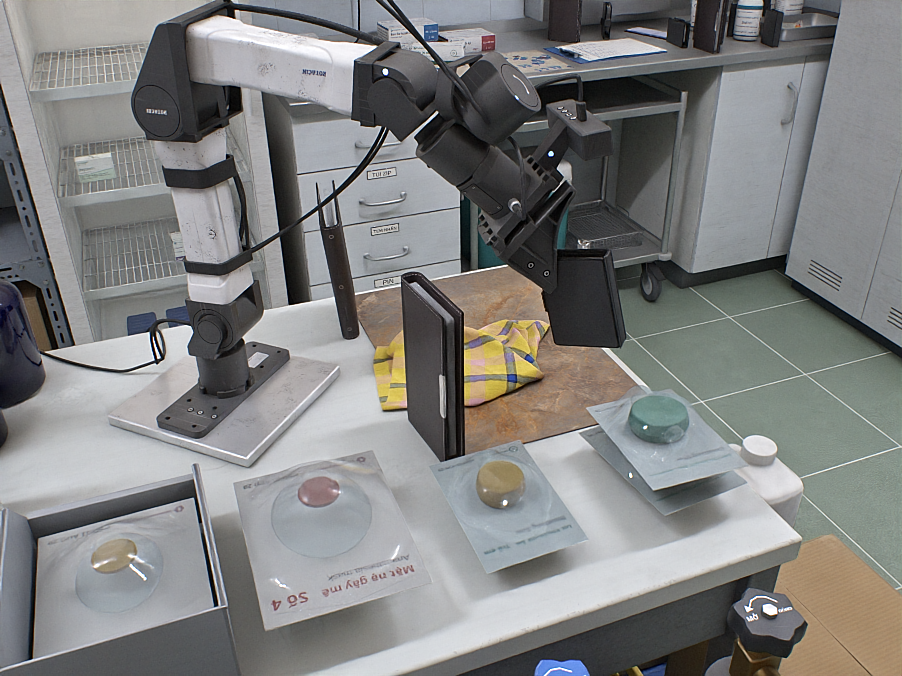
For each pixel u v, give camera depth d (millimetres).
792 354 2823
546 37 2922
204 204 923
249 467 981
